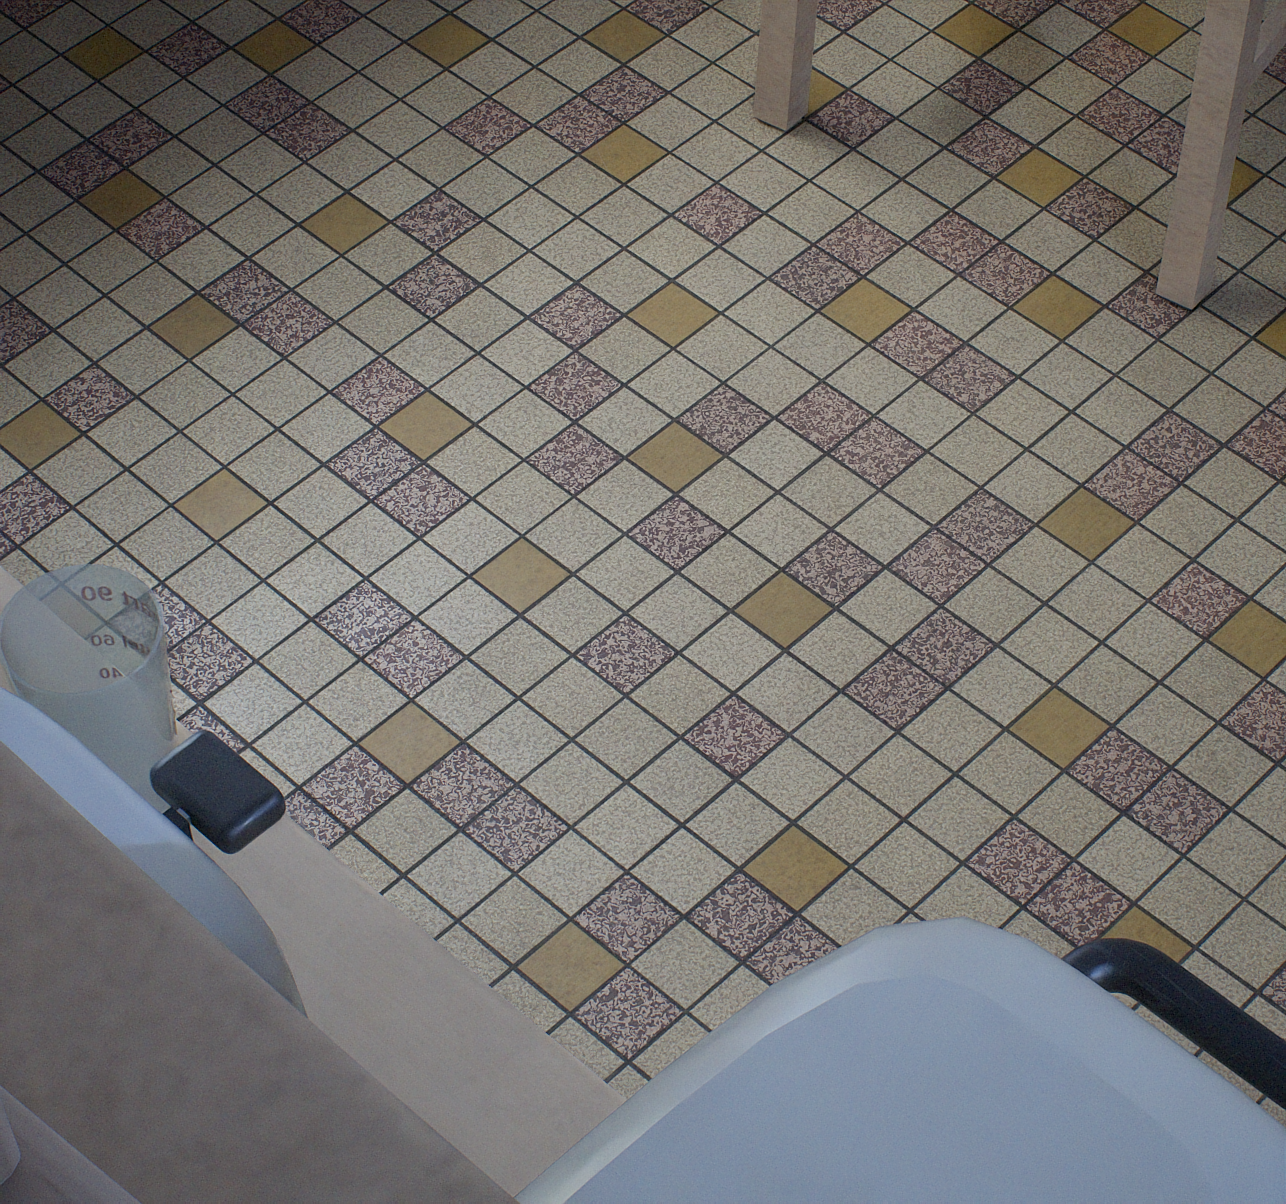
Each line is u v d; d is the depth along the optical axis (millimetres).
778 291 2455
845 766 2150
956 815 2122
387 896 2079
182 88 2621
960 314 2438
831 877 2089
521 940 2056
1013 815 2121
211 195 2532
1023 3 2689
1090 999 561
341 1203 244
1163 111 2596
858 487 2319
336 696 2191
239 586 2257
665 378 2393
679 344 2417
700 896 2079
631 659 2212
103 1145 247
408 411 2371
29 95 2618
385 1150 247
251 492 2318
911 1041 548
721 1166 531
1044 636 2225
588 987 2031
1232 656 2211
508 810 2126
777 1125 536
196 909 757
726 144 2568
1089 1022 554
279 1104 250
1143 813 2121
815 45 2651
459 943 2054
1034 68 2632
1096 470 2329
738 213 2514
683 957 2047
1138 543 2282
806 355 2409
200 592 2254
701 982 2034
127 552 2279
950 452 2342
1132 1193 527
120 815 775
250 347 2417
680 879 2088
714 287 2458
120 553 2278
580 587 2256
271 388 2388
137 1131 248
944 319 2434
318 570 2267
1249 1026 613
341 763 2152
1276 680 2197
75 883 264
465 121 2589
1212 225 2389
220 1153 247
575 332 2426
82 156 2566
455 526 2295
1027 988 558
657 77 2624
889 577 2261
